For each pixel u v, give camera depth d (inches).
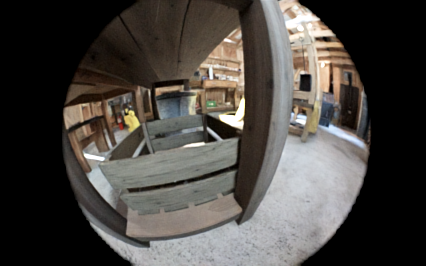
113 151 5.97
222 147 7.64
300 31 54.37
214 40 11.07
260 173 5.93
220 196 10.46
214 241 8.24
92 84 7.05
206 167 7.69
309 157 23.09
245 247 6.95
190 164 6.99
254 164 6.35
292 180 16.88
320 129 48.65
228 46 100.66
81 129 36.53
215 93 117.86
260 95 4.86
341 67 41.47
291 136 39.88
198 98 115.56
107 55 5.15
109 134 30.06
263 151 5.41
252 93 5.39
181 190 7.52
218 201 9.79
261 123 5.24
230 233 9.34
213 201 9.81
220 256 6.03
